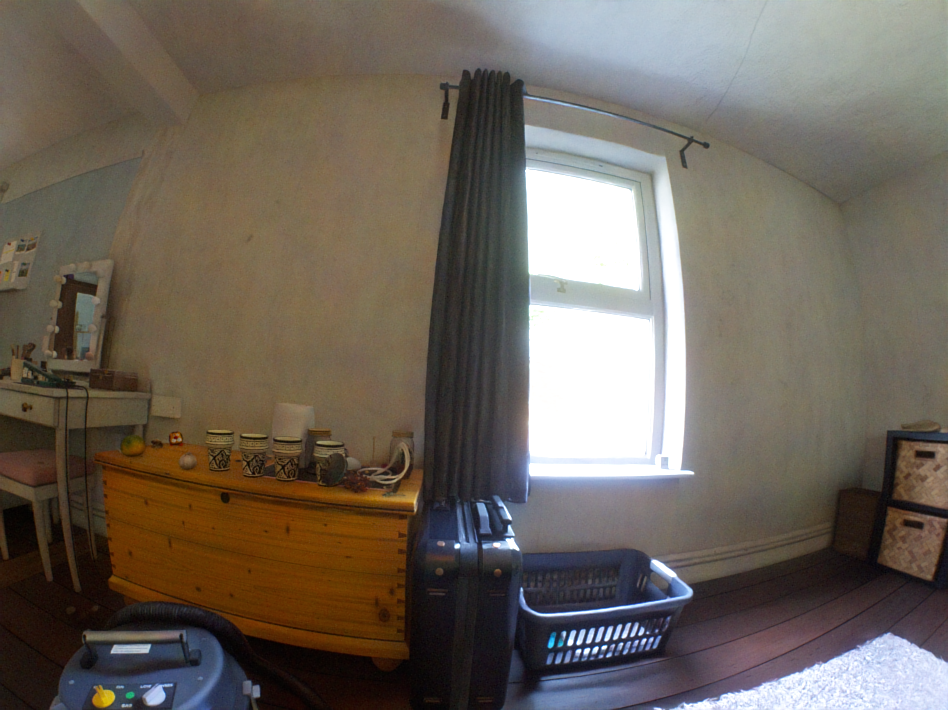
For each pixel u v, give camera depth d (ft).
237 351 3.617
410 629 1.801
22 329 3.231
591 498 3.861
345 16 2.880
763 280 4.273
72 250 3.404
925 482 2.499
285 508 2.339
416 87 3.981
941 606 1.574
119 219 3.515
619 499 3.889
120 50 1.972
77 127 3.295
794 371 4.245
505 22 3.044
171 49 2.661
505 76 3.489
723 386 4.094
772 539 4.025
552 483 3.833
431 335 3.372
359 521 2.382
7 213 3.204
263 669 1.880
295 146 3.796
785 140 3.799
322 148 3.824
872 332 4.308
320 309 3.725
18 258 3.221
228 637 1.550
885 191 3.503
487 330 3.414
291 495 2.293
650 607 2.424
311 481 2.591
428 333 3.809
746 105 3.452
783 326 4.266
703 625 2.882
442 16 2.987
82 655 0.823
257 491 2.271
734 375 4.121
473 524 2.289
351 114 3.882
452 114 3.993
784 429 4.172
